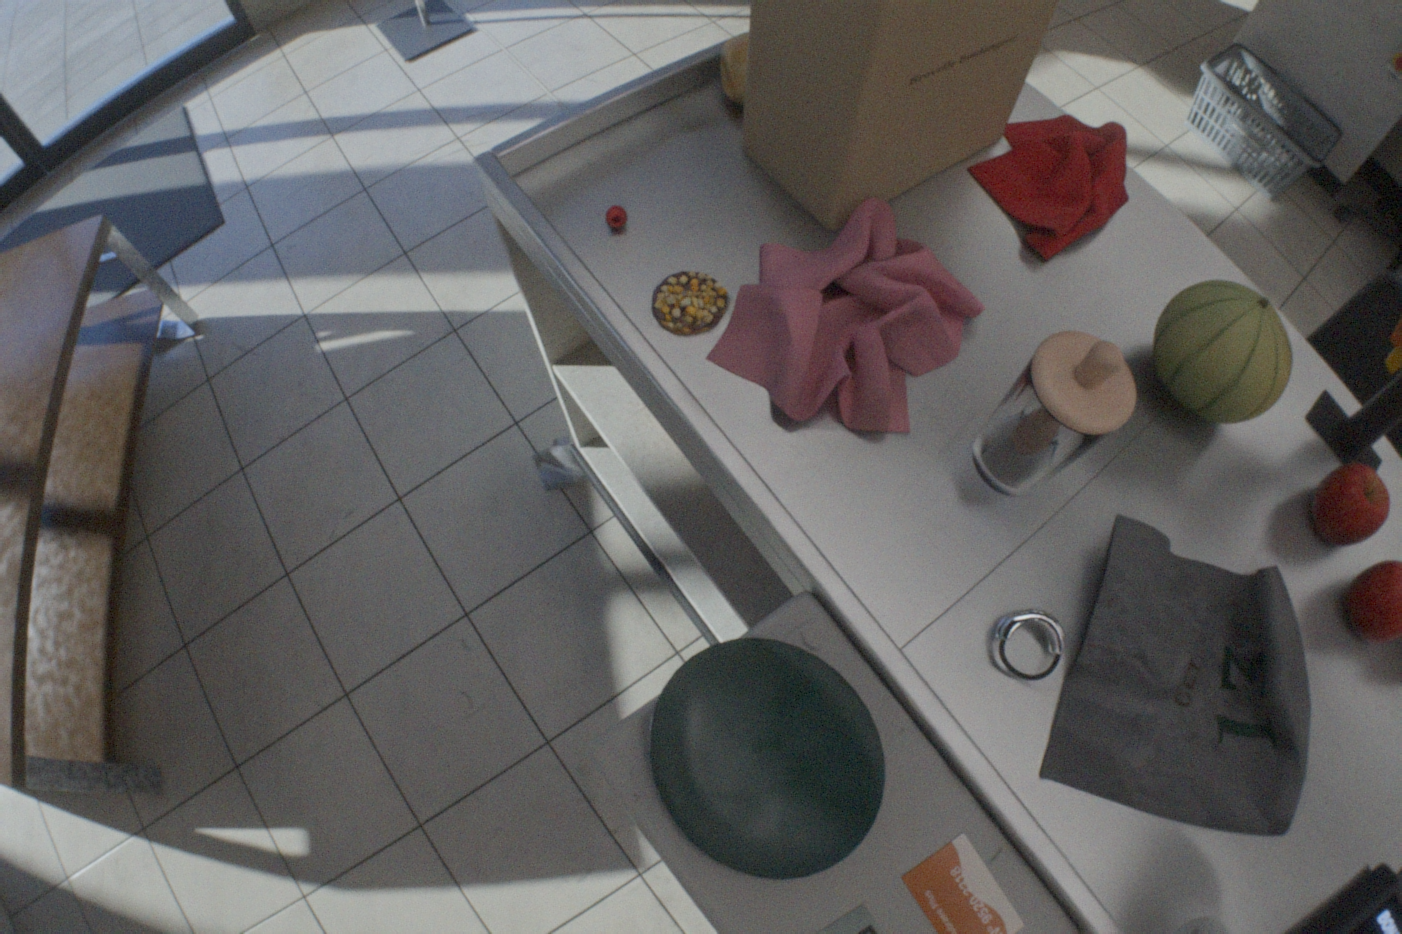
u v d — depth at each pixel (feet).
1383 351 2.237
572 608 4.570
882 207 2.079
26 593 3.153
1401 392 1.614
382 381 5.225
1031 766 1.595
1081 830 1.525
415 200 5.936
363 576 4.640
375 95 6.546
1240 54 5.982
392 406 5.142
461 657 4.439
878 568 1.798
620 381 3.384
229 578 4.618
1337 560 1.773
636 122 2.417
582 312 2.118
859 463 1.910
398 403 5.151
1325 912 1.006
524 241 2.250
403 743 4.215
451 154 6.151
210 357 5.343
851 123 1.801
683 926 3.803
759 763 1.538
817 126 1.933
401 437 5.043
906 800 1.510
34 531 3.307
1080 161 2.172
